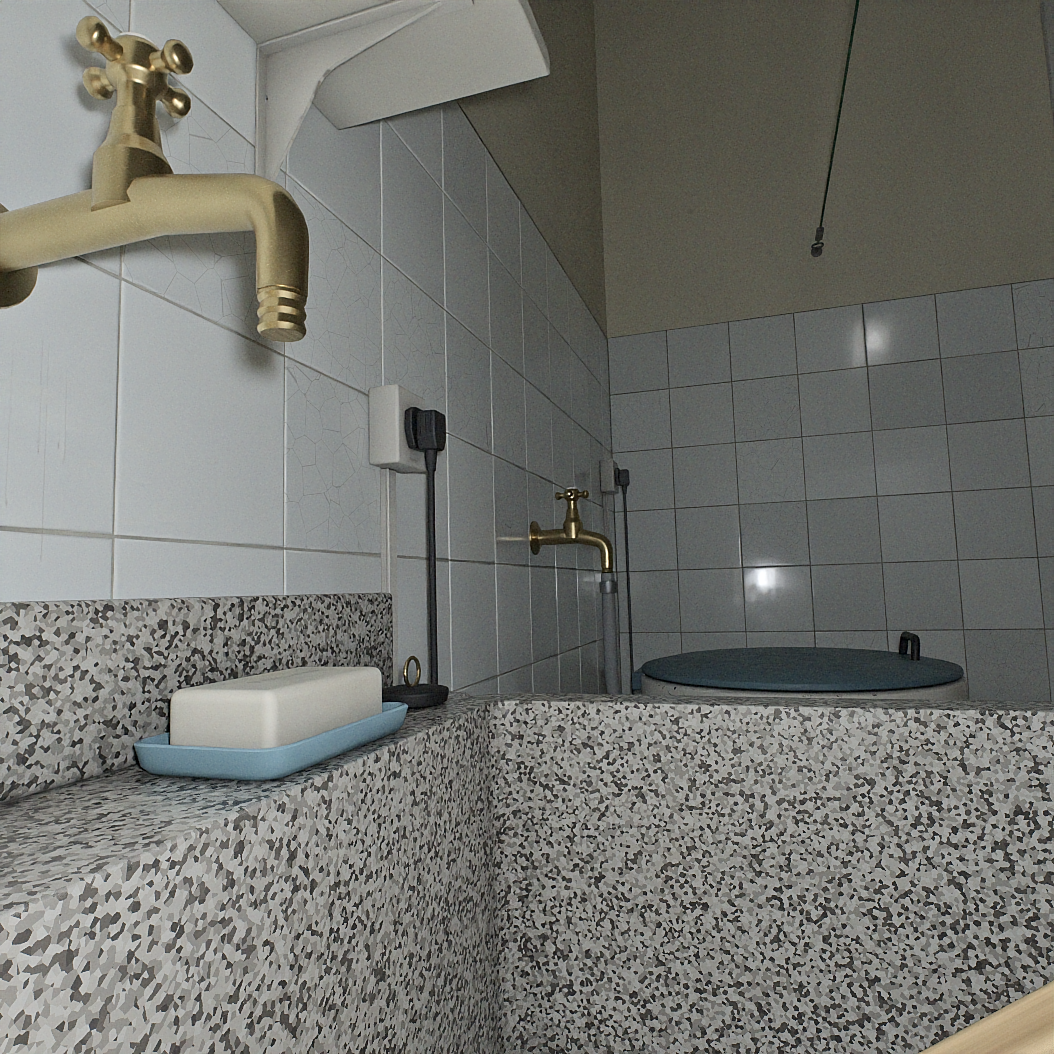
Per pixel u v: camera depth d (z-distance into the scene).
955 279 1.581
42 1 0.369
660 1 1.852
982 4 1.609
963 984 0.433
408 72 0.569
